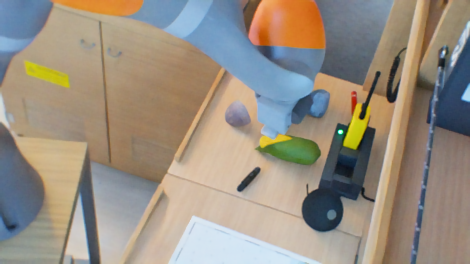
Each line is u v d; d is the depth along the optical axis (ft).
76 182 4.594
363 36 6.921
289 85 3.201
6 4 2.851
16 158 4.049
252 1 5.490
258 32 3.223
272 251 4.057
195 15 2.903
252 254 4.018
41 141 4.789
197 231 4.063
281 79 3.160
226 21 2.964
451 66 2.206
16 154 4.046
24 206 4.209
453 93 2.241
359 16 6.749
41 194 4.402
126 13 2.790
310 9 3.207
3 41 2.980
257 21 3.238
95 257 6.012
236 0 2.973
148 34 5.563
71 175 4.628
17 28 2.938
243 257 3.992
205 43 3.048
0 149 3.827
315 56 3.243
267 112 3.831
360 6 6.656
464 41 2.109
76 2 2.614
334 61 7.287
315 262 4.057
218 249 4.000
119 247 6.830
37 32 3.079
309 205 4.072
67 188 4.546
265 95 3.311
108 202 7.190
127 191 7.334
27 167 4.258
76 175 4.635
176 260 3.898
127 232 6.971
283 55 3.174
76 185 4.577
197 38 3.029
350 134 4.486
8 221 4.223
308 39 3.191
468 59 2.121
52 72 6.301
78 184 4.600
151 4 2.782
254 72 3.121
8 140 3.948
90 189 5.178
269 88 3.211
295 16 3.171
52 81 6.403
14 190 4.089
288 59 3.169
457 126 2.347
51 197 4.473
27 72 6.411
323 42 3.297
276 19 3.173
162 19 2.897
